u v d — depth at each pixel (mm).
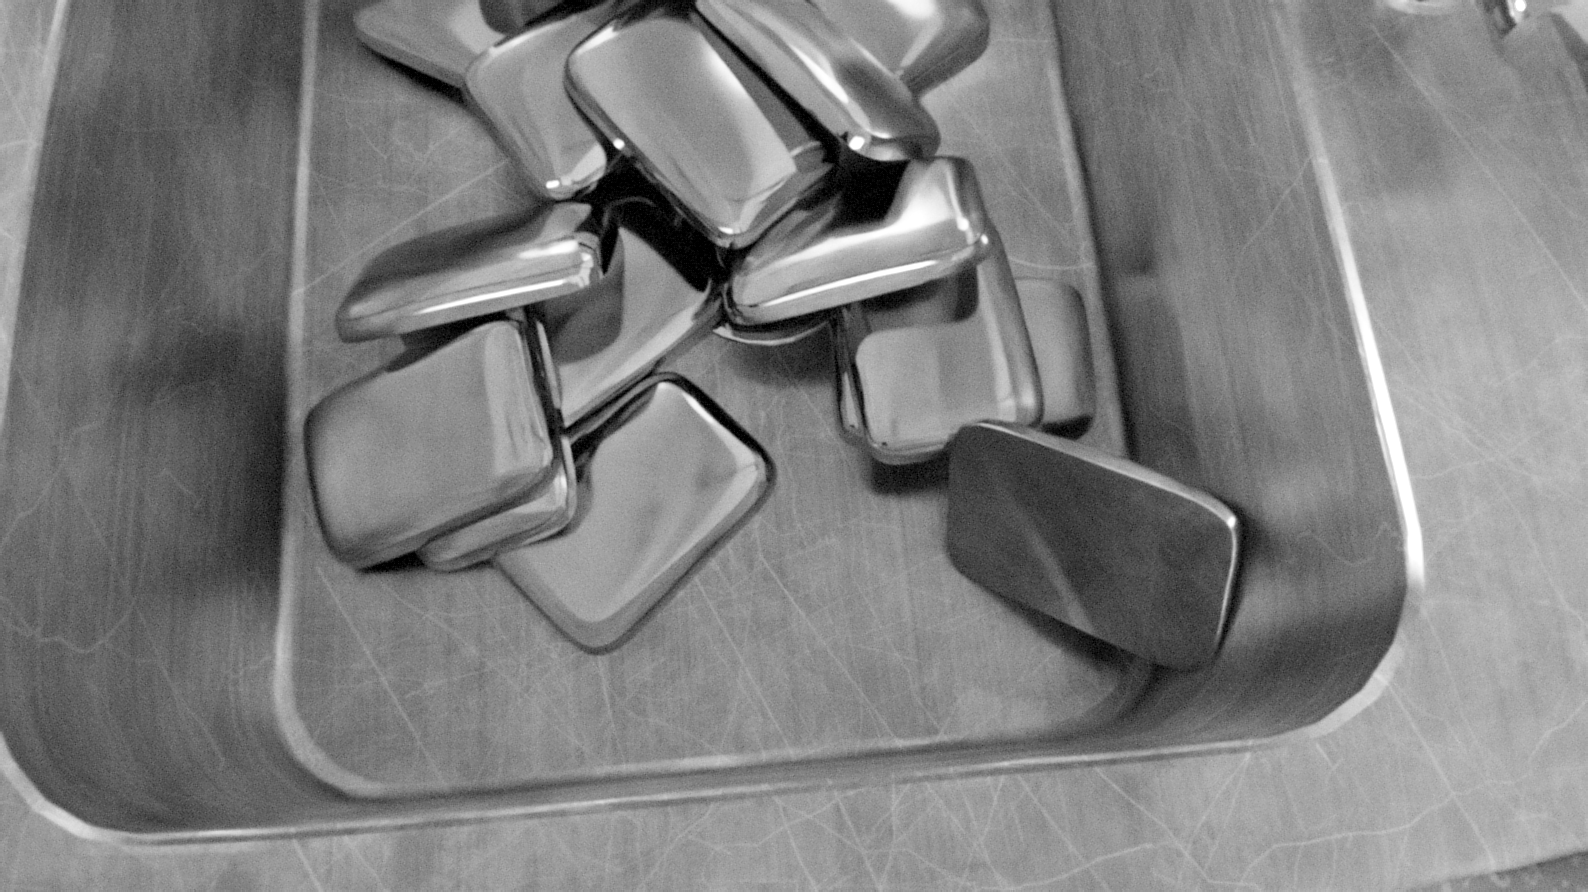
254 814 363
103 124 375
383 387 455
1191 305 425
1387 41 349
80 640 340
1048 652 467
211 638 417
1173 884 277
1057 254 518
